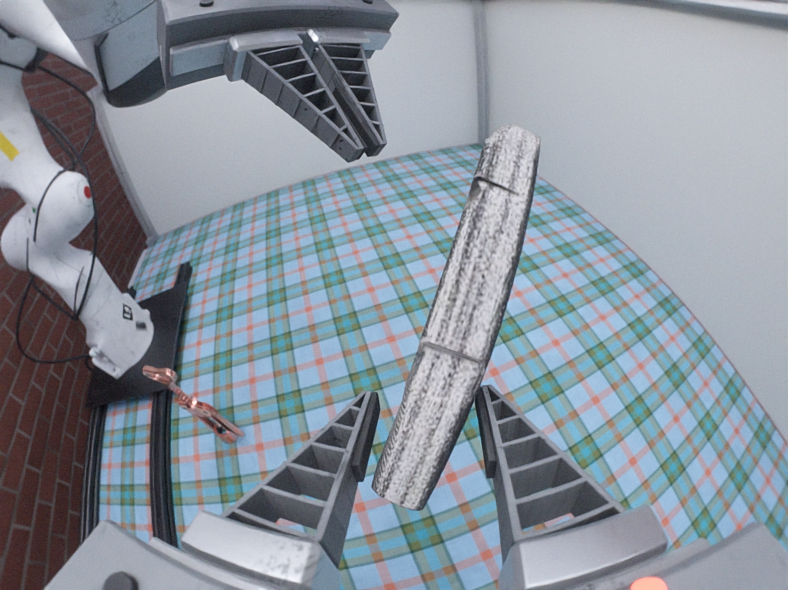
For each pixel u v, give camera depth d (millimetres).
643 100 413
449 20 754
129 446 385
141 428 415
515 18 628
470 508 320
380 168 1002
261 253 742
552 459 57
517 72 759
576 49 509
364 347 520
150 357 492
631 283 542
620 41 381
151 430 385
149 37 124
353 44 111
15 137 175
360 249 704
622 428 348
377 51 785
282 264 700
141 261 831
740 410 279
